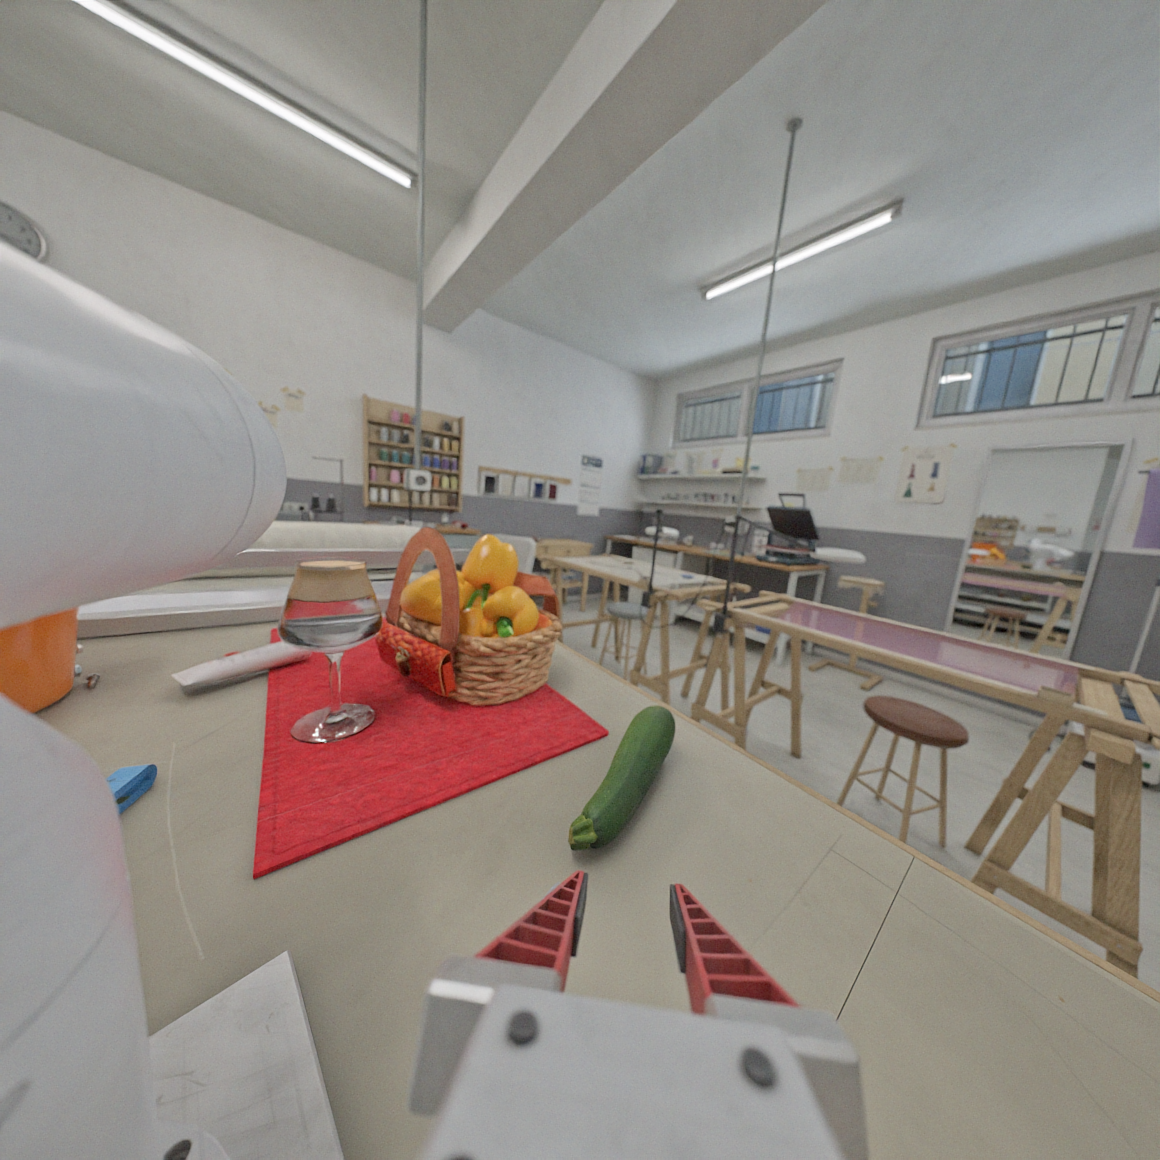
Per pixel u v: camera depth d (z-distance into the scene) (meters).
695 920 0.130
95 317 0.089
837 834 0.350
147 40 1.479
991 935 0.272
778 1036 0.076
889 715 1.423
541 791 0.370
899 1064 0.201
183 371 0.110
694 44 1.157
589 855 0.306
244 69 1.608
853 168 1.803
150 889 0.253
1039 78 1.393
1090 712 0.885
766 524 3.904
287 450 2.810
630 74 1.252
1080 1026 0.224
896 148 1.692
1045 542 2.466
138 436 0.089
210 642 0.631
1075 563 2.375
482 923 0.250
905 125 1.594
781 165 1.820
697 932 0.129
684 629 4.006
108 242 2.168
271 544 1.046
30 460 0.069
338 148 1.944
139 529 0.095
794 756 1.967
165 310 2.339
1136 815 0.856
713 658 1.700
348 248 2.755
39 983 0.075
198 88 1.705
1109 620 2.291
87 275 2.143
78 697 0.451
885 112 1.551
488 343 3.574
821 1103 0.079
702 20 1.100
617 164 1.582
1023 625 2.551
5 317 0.068
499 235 2.070
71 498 0.077
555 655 0.706
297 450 2.846
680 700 2.455
